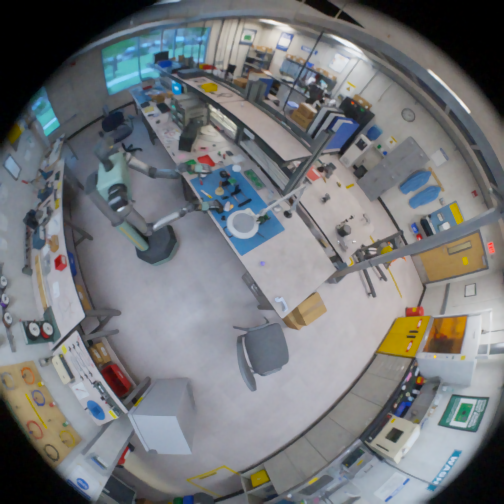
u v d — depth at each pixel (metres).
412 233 3.096
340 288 2.512
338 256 1.640
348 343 2.347
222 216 1.343
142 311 1.727
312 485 0.939
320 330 2.268
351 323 2.436
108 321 1.556
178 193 2.165
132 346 1.589
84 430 0.435
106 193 0.675
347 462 0.964
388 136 2.240
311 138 1.093
